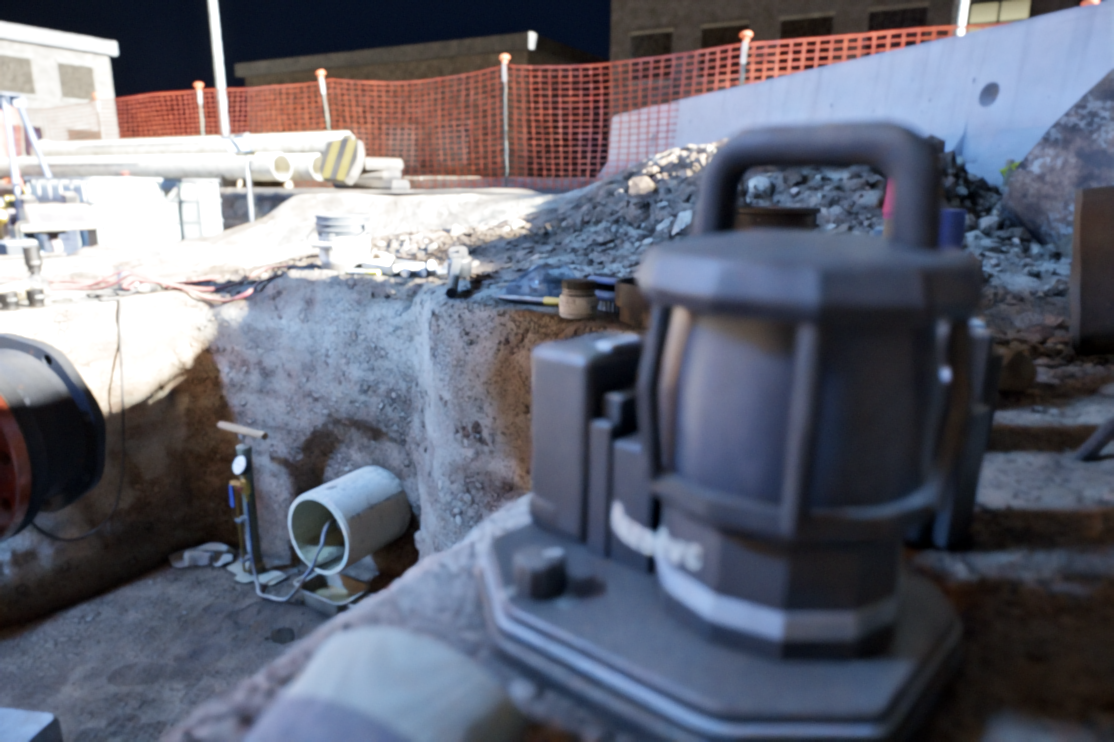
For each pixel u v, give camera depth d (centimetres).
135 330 257.9
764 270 28.6
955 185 271.2
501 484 187.5
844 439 29.9
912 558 49.3
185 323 273.1
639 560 40.5
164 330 267.3
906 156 29.8
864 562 32.5
